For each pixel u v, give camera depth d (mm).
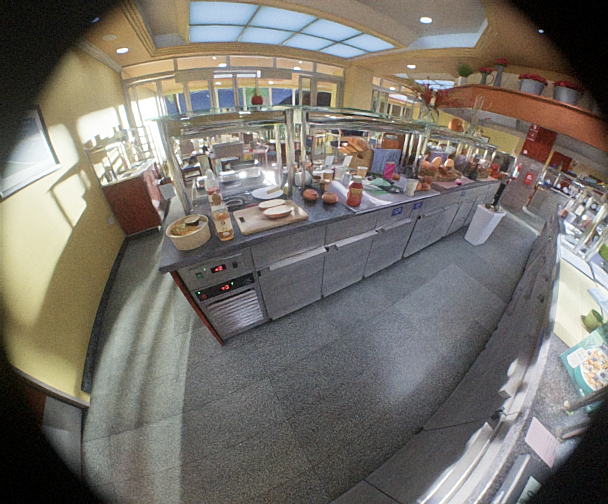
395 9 1705
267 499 605
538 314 634
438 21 1720
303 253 1112
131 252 2053
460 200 1987
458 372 1118
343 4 1679
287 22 2074
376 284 1796
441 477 292
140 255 2013
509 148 4937
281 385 1093
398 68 3737
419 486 349
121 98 2324
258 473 703
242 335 1349
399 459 616
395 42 2468
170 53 2334
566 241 951
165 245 777
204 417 894
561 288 569
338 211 1065
